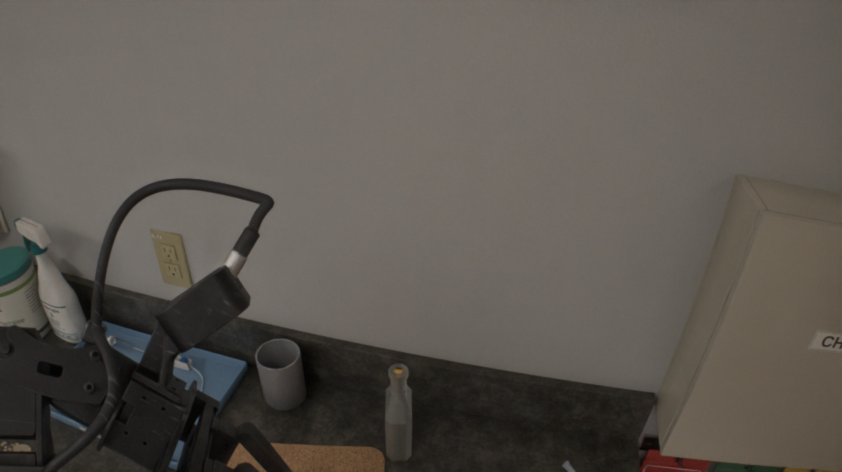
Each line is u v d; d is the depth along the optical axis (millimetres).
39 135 840
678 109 573
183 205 830
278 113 704
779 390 601
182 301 260
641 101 581
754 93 538
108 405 233
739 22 505
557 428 852
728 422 647
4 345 230
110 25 693
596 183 646
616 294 718
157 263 918
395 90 650
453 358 850
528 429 854
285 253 826
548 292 744
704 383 624
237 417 855
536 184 667
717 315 594
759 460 670
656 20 531
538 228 697
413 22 601
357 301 838
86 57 731
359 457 798
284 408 870
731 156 582
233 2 637
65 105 790
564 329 769
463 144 664
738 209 571
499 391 838
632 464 785
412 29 605
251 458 783
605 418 816
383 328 854
